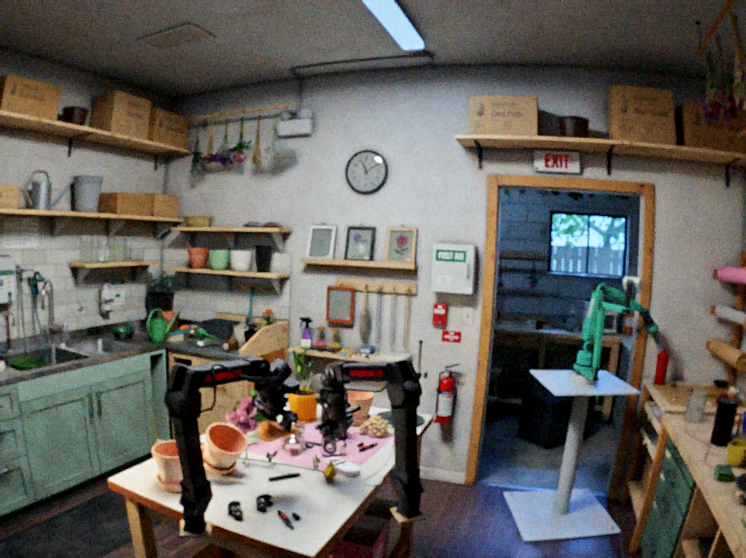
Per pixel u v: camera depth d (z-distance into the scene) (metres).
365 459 1.766
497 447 4.064
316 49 3.048
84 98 3.174
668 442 2.113
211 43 2.882
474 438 3.318
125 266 3.806
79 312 3.368
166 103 4.040
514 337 4.833
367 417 2.147
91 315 3.485
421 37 2.776
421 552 2.494
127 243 3.816
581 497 3.034
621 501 2.883
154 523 2.544
